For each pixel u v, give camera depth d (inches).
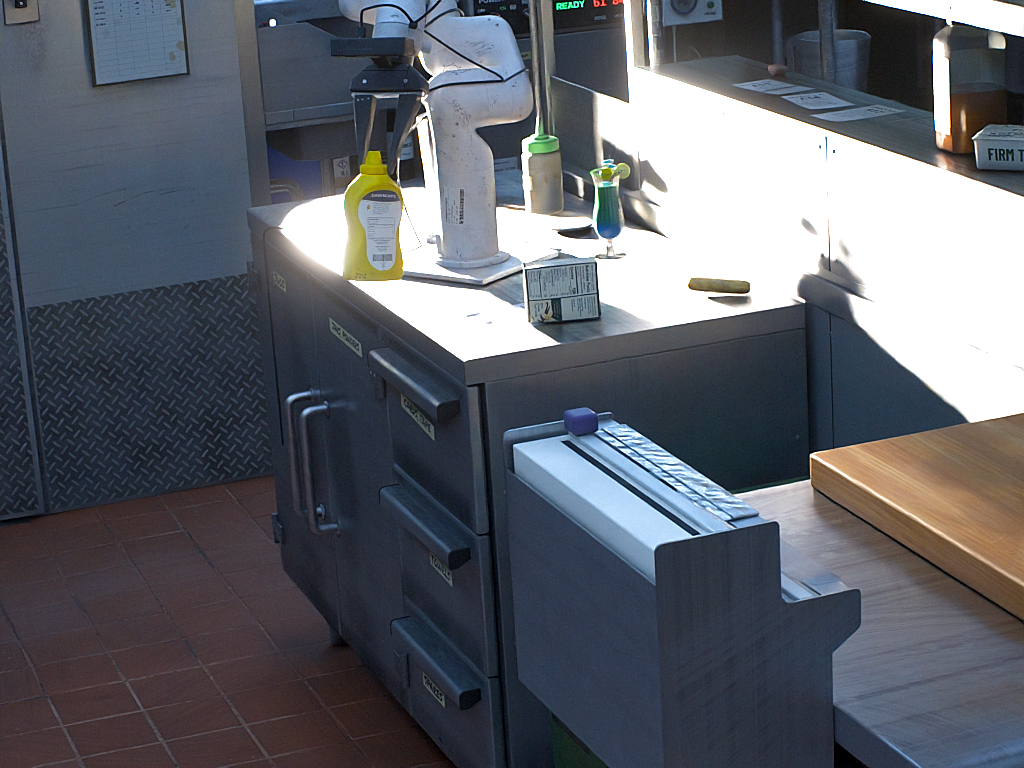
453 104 153.91
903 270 134.38
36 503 220.95
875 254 137.23
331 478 170.00
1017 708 84.92
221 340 224.89
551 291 143.45
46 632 195.24
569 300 143.71
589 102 178.62
